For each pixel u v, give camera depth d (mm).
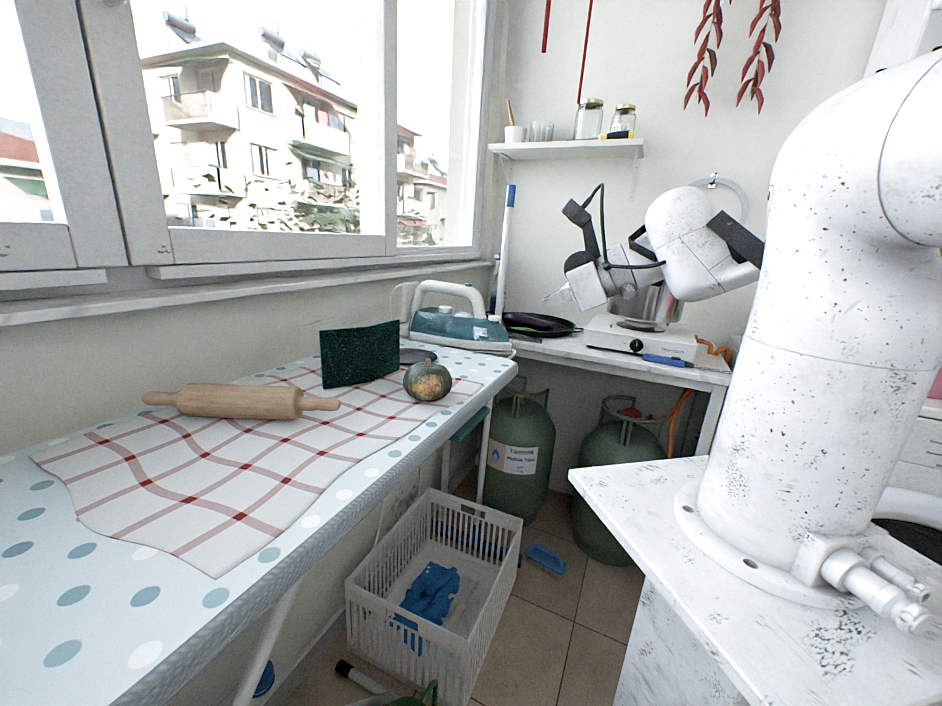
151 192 518
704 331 1385
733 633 224
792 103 1141
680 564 270
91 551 284
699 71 1212
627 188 1374
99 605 246
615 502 330
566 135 1414
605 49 1300
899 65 200
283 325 752
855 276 216
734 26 1153
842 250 221
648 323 1241
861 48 1057
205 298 560
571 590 1294
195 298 548
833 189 213
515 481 1457
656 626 346
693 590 250
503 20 1363
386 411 529
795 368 234
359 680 982
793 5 1091
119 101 472
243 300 667
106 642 225
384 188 950
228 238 623
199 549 290
